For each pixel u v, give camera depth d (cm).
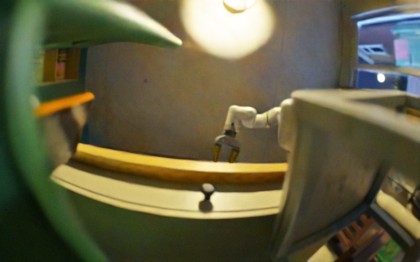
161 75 176.5
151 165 33.1
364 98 13.6
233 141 73.4
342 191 22.1
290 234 18.7
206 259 31.1
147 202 25.8
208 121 199.6
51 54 74.5
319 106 12.1
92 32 6.3
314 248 42.0
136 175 33.2
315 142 13.8
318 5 171.5
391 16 78.7
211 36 171.8
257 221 27.8
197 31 167.9
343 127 9.3
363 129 7.3
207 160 209.5
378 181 23.9
